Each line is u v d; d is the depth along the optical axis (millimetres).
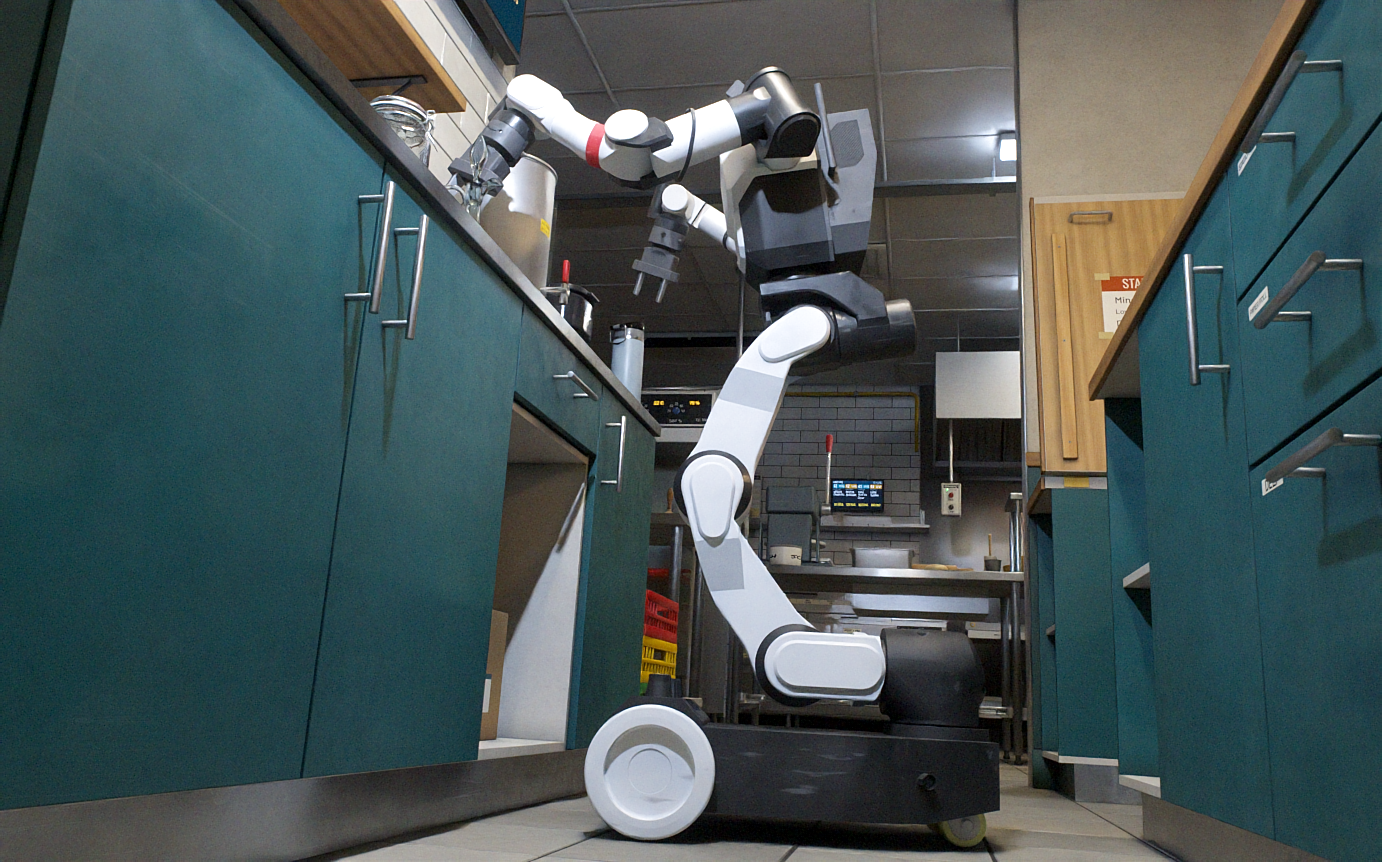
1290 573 1103
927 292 7260
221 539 1081
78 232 896
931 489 9053
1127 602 2221
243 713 1117
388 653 1421
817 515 6002
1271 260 1177
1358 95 935
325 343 1268
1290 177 1106
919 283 7115
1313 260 918
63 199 880
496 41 3079
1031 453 3760
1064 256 3513
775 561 5612
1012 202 5921
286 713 1193
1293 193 1097
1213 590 1392
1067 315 3429
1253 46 3983
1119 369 2144
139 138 966
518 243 2451
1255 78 1186
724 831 1867
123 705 948
